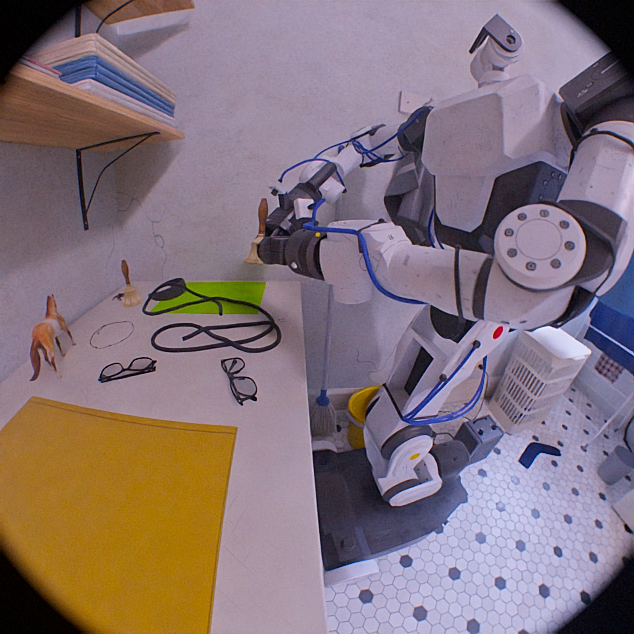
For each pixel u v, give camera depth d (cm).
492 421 107.8
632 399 105.0
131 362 46.8
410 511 76.3
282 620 15.2
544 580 50.6
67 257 58.7
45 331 36.9
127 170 76.6
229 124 75.1
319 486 84.5
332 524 70.9
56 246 53.3
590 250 12.7
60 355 47.0
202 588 16.7
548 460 102.7
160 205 85.6
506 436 123.4
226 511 26.1
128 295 74.0
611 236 11.6
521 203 28.0
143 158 75.7
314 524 25.9
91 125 37.6
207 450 33.7
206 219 90.9
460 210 36.3
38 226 45.1
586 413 130.5
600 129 13.0
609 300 90.7
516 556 62.4
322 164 65.7
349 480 89.3
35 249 45.3
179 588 16.1
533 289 15.9
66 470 23.9
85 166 58.6
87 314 67.1
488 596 51.6
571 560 53.6
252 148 80.5
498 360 141.5
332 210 94.2
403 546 68.4
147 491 25.6
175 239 92.8
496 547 68.1
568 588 44.9
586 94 13.8
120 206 82.7
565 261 13.4
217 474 30.4
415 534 67.8
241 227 94.0
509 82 21.1
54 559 13.8
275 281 102.6
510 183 27.5
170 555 19.1
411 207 85.0
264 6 53.1
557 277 13.8
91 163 61.1
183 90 65.9
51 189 46.9
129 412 37.5
